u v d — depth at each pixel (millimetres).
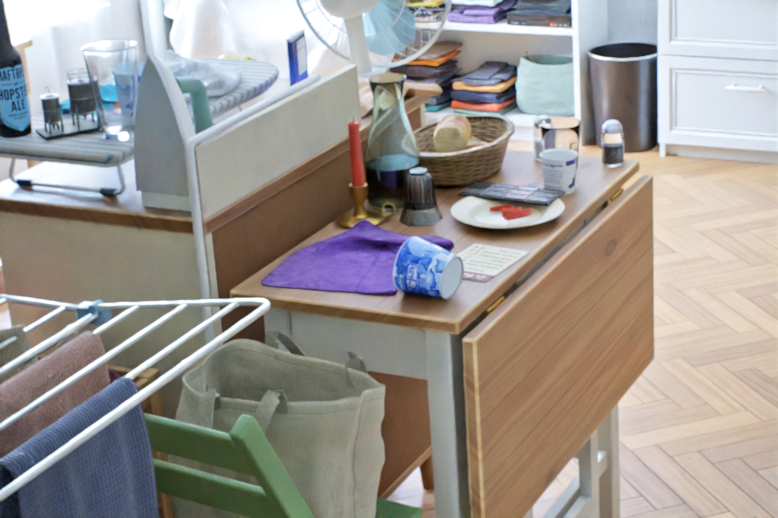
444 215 2839
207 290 2582
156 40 6009
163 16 5996
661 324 4211
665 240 4774
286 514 2082
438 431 2533
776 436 3605
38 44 5602
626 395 3840
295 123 2766
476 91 5810
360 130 2973
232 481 2140
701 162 5428
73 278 2725
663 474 3477
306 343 2603
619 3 5768
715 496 3377
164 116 2541
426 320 2426
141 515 1744
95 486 1659
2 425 1649
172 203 2607
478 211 2830
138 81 2754
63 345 2002
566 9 5580
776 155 5360
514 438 2579
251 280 2607
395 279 2480
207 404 2295
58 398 1808
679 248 4707
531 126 5728
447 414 2515
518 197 2835
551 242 2704
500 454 2535
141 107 2555
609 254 2887
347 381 2394
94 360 1863
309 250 2711
